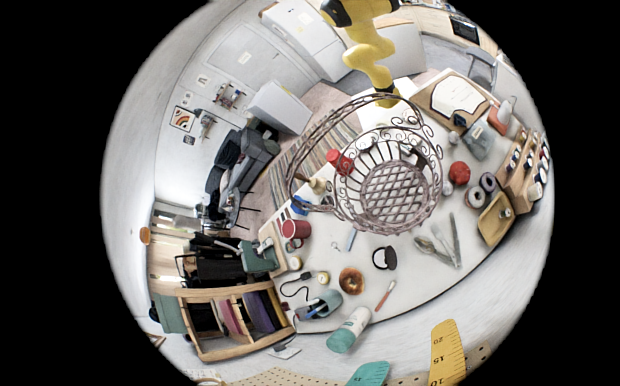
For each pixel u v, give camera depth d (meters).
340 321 0.402
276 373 0.136
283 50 1.403
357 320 0.301
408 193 0.395
